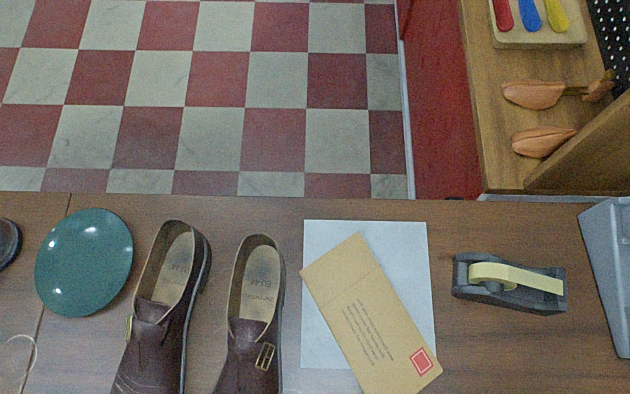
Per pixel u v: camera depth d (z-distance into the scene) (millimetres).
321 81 1807
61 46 1881
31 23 1928
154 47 1877
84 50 1873
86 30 1914
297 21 1928
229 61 1847
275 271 550
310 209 614
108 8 1961
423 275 578
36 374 535
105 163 1670
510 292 548
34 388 529
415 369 522
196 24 1924
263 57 1854
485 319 557
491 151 805
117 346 546
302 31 1906
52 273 574
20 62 1849
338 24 1920
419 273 579
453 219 608
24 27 1920
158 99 1778
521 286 551
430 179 1309
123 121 1739
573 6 896
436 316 559
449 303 565
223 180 1641
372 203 617
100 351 544
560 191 781
